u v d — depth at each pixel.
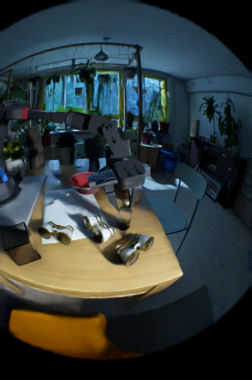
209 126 1.938
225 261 0.619
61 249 0.300
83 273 0.240
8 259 0.227
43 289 0.234
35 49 0.878
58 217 0.416
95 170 0.649
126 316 0.460
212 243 0.918
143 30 0.589
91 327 0.203
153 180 2.339
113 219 0.417
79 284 0.212
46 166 0.859
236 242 0.748
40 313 0.229
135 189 0.308
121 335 0.280
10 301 0.375
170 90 2.340
